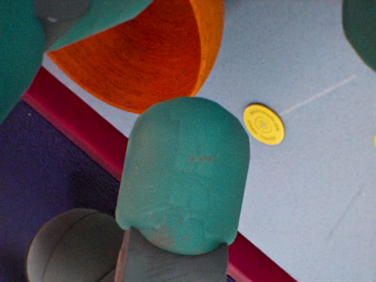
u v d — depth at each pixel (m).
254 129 0.479
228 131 0.144
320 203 0.486
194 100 0.145
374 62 0.121
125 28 0.460
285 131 0.467
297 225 0.511
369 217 0.469
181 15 0.442
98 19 0.109
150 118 0.145
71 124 0.679
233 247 0.667
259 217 0.528
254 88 0.461
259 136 0.480
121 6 0.112
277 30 0.426
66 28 0.099
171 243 0.141
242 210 0.534
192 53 0.434
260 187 0.510
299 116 0.453
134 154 0.146
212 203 0.142
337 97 0.429
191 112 0.143
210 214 0.142
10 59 0.089
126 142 0.685
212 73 0.474
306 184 0.483
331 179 0.468
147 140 0.144
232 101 0.478
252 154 0.495
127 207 0.145
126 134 0.559
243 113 0.478
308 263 0.527
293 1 0.408
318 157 0.464
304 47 0.422
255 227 0.537
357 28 0.121
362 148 0.440
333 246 0.502
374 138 0.429
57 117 0.679
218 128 0.142
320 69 0.424
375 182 0.450
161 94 0.439
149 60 0.454
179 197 0.141
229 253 0.663
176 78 0.438
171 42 0.447
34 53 0.094
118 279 0.145
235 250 0.666
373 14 0.118
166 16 0.449
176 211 0.141
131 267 0.140
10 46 0.089
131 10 0.116
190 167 0.141
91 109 0.690
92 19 0.108
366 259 0.492
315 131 0.453
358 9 0.120
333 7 0.396
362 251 0.490
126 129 0.556
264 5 0.421
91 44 0.462
